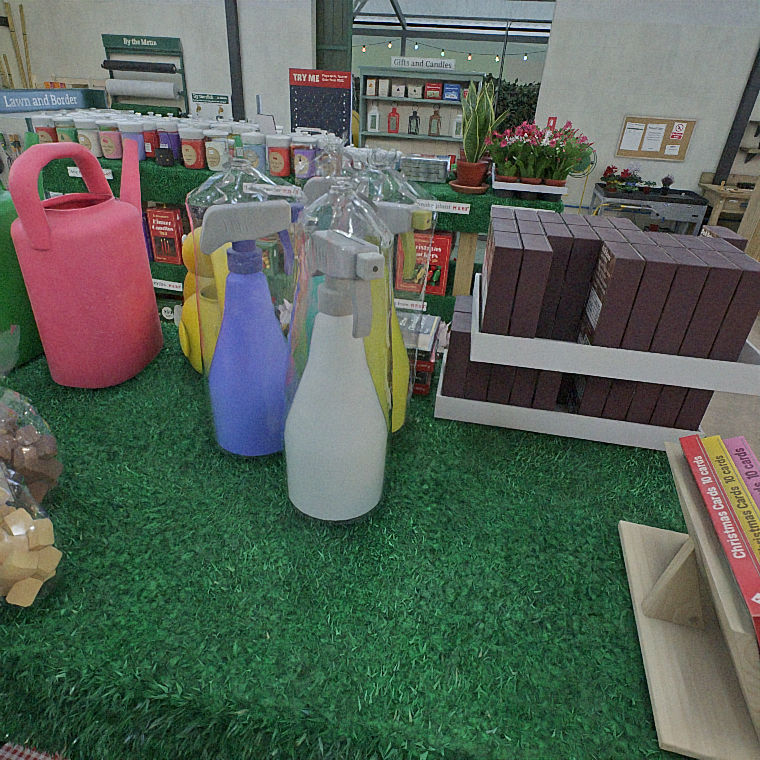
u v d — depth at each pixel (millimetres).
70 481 520
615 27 5921
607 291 478
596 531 497
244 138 2017
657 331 489
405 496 526
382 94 4141
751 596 280
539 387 605
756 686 297
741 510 338
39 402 637
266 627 394
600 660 384
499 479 553
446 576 443
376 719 341
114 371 658
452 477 555
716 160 6362
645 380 507
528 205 1932
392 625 401
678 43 5886
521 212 608
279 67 6761
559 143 1879
